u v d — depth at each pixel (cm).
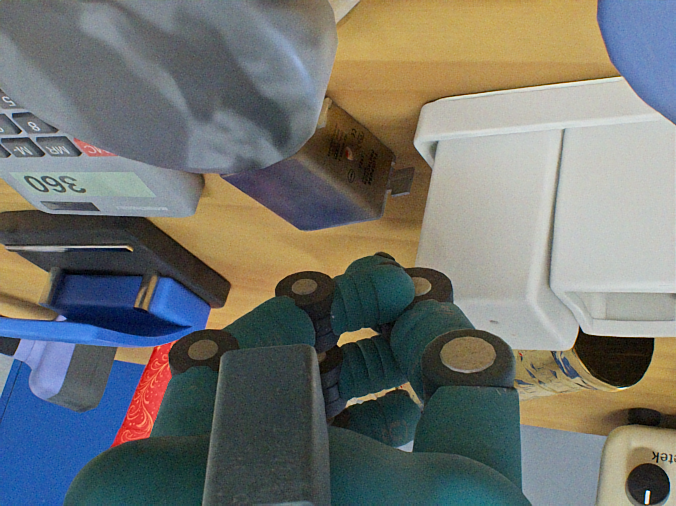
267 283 51.6
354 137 32.4
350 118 32.3
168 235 48.3
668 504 52.5
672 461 53.5
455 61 28.0
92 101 14.9
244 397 11.7
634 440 54.9
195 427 18.5
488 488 14.4
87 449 184.9
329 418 25.0
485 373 20.3
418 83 29.7
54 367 62.9
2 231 50.0
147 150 16.1
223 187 40.9
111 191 39.5
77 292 52.3
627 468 54.2
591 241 25.1
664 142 25.3
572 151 26.8
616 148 26.0
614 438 55.8
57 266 53.0
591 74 26.9
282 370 12.1
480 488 14.3
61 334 44.4
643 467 52.4
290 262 47.7
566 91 27.2
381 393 50.0
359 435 14.5
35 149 37.4
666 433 54.8
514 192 27.2
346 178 31.8
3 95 33.7
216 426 11.3
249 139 14.8
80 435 186.9
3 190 48.0
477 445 18.3
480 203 27.7
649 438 54.7
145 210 40.5
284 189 32.7
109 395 189.3
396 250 42.9
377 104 31.4
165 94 14.1
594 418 61.7
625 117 25.7
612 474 54.6
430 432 19.1
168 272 49.0
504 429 19.0
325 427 13.0
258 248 46.9
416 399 47.8
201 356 20.5
